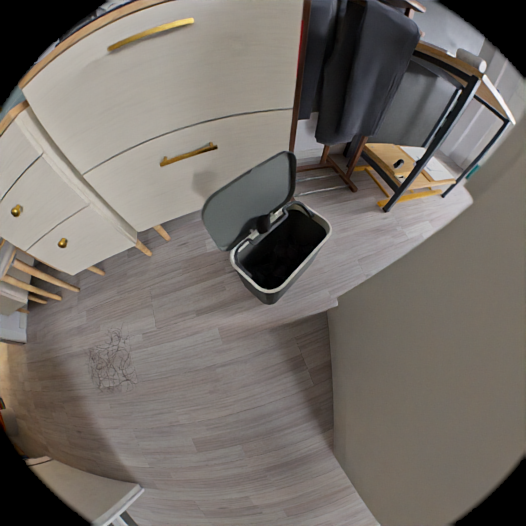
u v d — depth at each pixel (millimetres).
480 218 110
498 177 78
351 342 428
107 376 494
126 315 604
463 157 1151
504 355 73
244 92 292
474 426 74
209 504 306
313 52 335
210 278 680
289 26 162
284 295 661
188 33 133
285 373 552
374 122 453
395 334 258
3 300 281
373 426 265
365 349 354
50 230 299
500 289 90
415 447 143
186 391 511
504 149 60
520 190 58
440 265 172
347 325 459
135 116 241
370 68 268
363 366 354
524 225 61
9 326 354
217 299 649
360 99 361
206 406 494
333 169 951
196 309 631
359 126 472
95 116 188
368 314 354
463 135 1002
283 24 156
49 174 191
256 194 413
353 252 740
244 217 436
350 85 321
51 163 181
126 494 206
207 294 655
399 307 254
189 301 642
